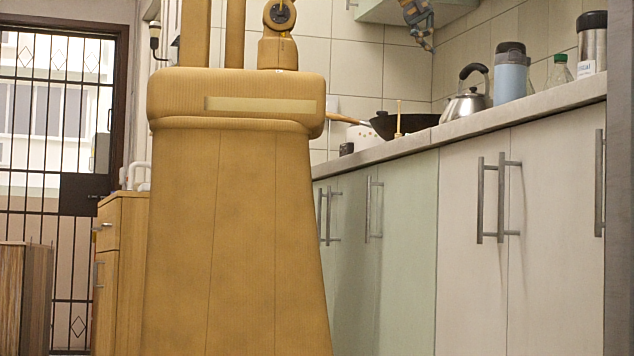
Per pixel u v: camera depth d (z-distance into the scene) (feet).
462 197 7.789
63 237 28.051
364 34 13.508
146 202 14.004
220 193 8.952
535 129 6.788
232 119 9.006
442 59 13.420
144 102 22.168
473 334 7.488
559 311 6.379
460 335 7.692
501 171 6.897
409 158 8.811
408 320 8.638
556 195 6.488
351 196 10.188
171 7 18.631
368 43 13.514
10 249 15.310
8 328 15.224
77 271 28.086
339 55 13.398
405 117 11.046
